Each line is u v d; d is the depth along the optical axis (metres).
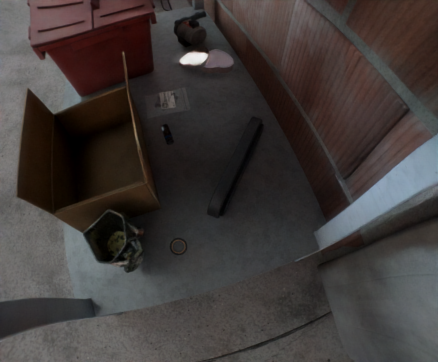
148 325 0.600
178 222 0.513
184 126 0.606
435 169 0.189
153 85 0.666
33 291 0.618
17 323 0.241
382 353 0.412
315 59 0.431
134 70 0.651
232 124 0.609
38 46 0.449
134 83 0.673
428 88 0.238
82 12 0.494
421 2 0.230
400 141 0.297
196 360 0.563
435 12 0.223
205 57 0.652
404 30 0.245
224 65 0.658
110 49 0.545
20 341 0.565
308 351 0.566
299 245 0.493
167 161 0.568
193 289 0.460
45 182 0.388
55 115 0.481
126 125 0.605
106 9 0.497
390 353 0.391
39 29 0.459
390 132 0.316
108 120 0.574
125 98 0.529
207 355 0.569
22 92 0.962
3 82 0.992
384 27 0.264
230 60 0.675
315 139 0.543
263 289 0.644
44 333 0.573
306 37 0.426
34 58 1.067
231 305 0.628
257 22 0.596
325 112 0.470
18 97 0.949
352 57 0.332
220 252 0.489
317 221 0.513
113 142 0.586
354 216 0.347
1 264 0.648
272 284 0.649
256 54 0.686
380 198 0.277
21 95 0.954
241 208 0.525
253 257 0.485
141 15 0.479
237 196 0.536
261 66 0.686
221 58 0.678
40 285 0.626
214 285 0.464
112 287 0.456
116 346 0.569
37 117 0.405
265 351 0.572
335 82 0.402
